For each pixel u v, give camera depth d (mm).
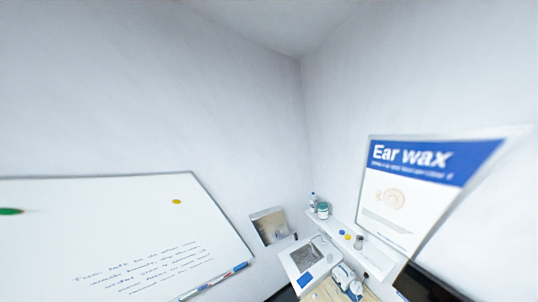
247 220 1097
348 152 800
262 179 1016
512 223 432
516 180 398
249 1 533
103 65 586
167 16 609
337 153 881
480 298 576
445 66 420
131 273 862
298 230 1552
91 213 696
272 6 537
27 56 547
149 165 705
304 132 1055
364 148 700
